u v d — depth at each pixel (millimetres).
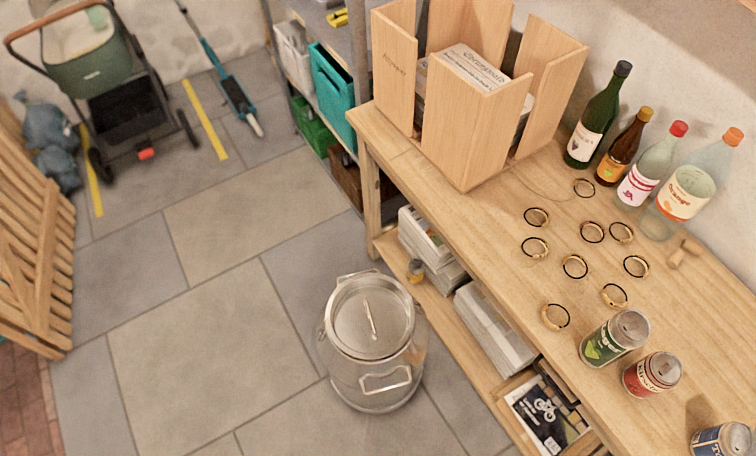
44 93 2309
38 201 1768
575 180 985
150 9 2331
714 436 589
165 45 2545
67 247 1934
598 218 941
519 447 1263
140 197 2173
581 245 902
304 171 2226
